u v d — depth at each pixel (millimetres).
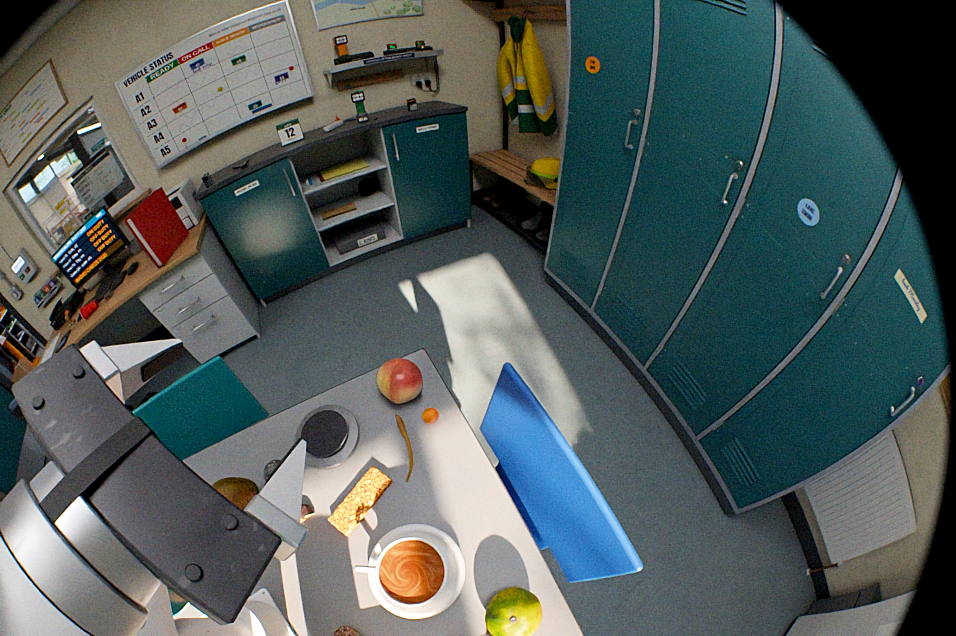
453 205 1873
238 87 1009
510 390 535
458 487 501
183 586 75
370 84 1304
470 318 1641
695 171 553
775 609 597
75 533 57
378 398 605
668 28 248
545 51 1004
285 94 1168
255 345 1780
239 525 101
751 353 646
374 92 1358
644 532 995
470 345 1552
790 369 503
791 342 476
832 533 464
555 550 547
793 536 729
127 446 87
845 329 266
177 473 97
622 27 367
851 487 385
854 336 239
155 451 96
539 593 399
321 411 582
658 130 575
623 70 511
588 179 996
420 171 1596
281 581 453
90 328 1083
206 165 1310
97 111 633
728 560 823
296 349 1705
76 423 77
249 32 747
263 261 1669
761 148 295
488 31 1107
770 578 691
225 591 83
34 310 1155
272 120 1281
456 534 464
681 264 801
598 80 624
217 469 573
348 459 551
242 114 1158
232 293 1528
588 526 428
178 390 640
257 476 556
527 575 416
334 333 1721
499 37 1134
